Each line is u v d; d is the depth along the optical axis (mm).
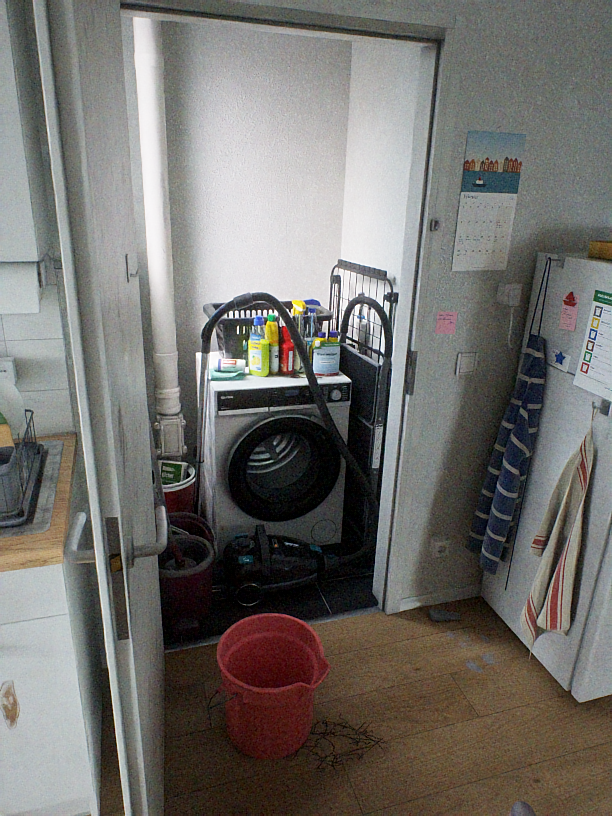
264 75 2644
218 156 2706
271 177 2808
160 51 2396
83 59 702
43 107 1452
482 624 2352
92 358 786
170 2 1440
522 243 1982
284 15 1522
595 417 1781
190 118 2617
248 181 2783
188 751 1787
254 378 2510
